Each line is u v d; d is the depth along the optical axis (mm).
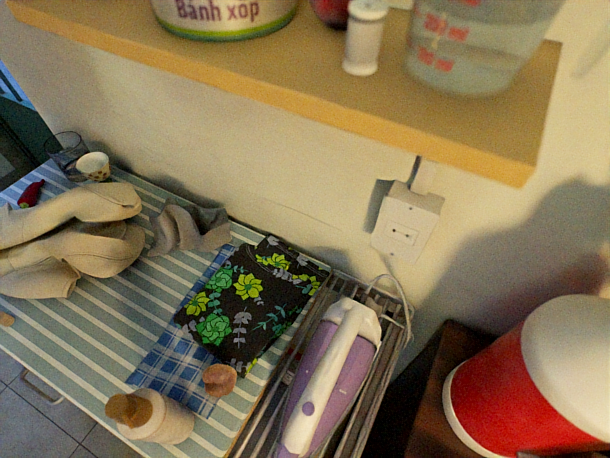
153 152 758
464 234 490
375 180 499
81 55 627
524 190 397
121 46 289
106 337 610
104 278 680
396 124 218
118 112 708
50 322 625
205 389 541
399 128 218
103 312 638
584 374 302
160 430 415
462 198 447
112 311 639
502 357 397
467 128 215
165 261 705
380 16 221
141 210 785
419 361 764
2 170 1807
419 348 817
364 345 557
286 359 1133
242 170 642
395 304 686
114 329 619
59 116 860
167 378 568
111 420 532
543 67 260
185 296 656
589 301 338
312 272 687
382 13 221
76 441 1214
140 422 388
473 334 619
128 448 1203
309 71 254
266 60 263
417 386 670
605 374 292
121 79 621
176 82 554
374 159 472
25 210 680
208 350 584
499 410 407
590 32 274
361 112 224
